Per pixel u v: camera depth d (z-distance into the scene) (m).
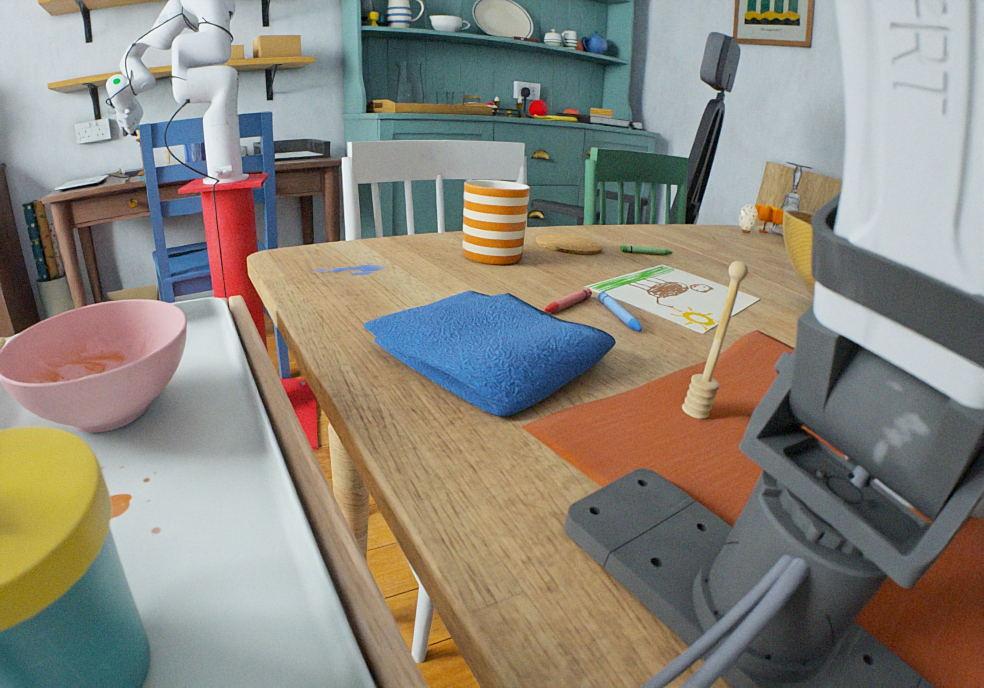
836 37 1.267
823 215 0.106
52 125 1.807
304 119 2.133
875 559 0.105
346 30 1.907
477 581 0.212
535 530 0.235
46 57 1.661
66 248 1.649
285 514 0.246
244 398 0.343
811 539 0.125
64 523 0.119
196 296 2.389
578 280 0.561
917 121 0.060
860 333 0.105
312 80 2.053
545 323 0.386
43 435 0.154
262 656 0.180
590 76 2.359
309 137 2.181
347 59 1.972
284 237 2.383
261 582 0.211
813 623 0.125
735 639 0.125
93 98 1.808
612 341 0.359
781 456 0.142
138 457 0.290
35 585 0.108
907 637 0.142
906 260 0.080
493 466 0.279
